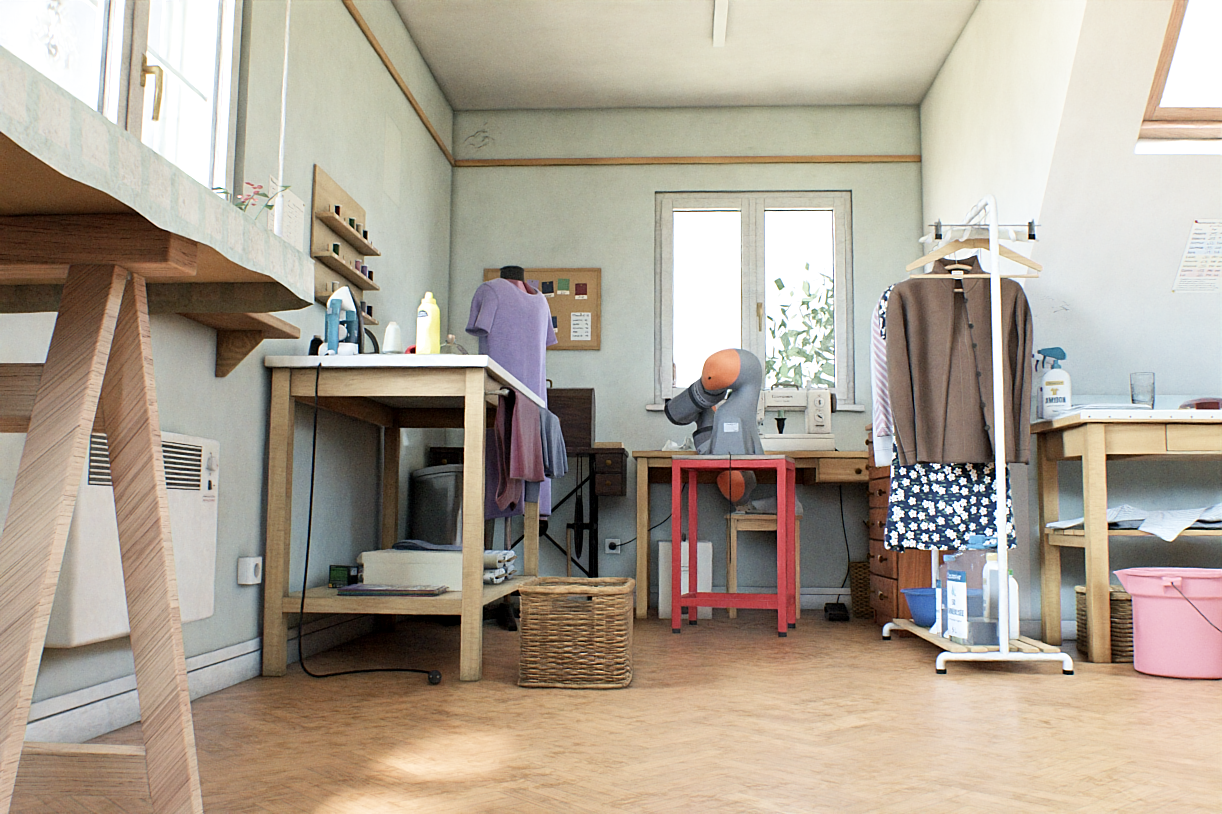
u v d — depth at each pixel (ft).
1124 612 11.307
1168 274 12.500
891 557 13.864
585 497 18.014
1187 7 11.059
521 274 15.251
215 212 3.151
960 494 12.652
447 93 17.961
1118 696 9.165
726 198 18.383
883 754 6.965
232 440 9.552
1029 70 12.432
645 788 6.082
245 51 9.887
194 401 8.796
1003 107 13.469
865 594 16.057
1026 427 12.086
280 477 10.180
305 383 10.300
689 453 15.980
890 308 12.331
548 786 6.110
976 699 9.043
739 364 14.404
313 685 9.543
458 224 18.581
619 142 18.545
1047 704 8.793
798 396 16.569
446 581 11.193
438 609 9.975
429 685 9.629
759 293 18.196
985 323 12.256
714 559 17.792
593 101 18.284
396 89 15.009
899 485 12.690
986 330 12.259
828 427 16.451
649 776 6.362
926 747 7.173
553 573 17.928
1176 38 11.268
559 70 16.997
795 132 18.377
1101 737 7.470
